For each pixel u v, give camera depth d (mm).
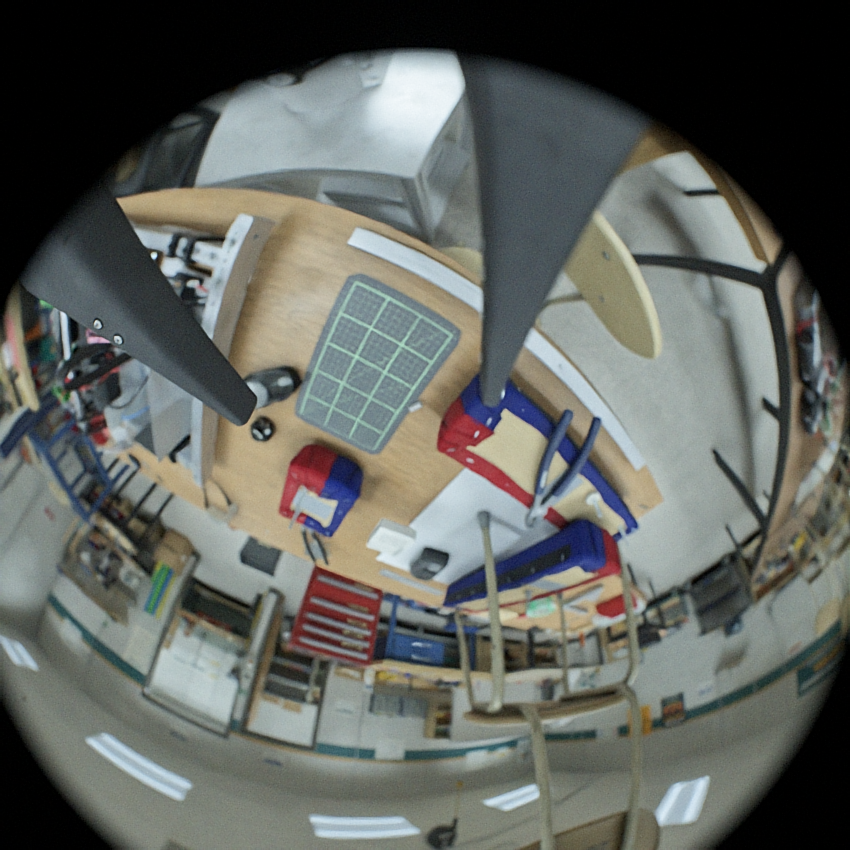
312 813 1257
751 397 532
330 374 351
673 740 1299
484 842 918
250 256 175
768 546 502
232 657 3986
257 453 484
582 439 384
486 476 368
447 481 497
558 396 337
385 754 2485
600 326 710
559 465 337
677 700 1685
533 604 876
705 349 547
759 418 573
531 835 877
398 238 200
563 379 294
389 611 3271
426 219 340
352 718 2674
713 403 718
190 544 2687
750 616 1160
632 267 133
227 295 198
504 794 2072
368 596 1902
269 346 315
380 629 3358
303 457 404
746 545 1568
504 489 382
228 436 453
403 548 492
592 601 904
